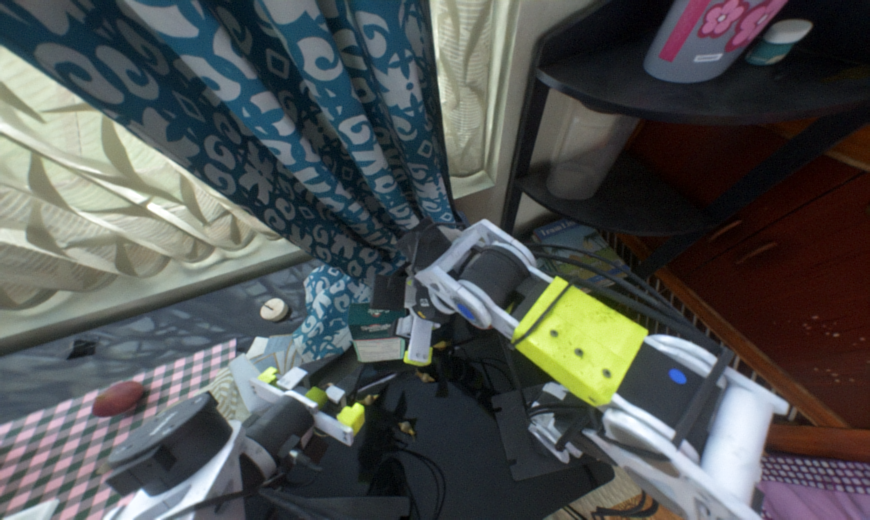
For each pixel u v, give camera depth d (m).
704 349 0.212
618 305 1.122
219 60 0.296
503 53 0.583
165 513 0.236
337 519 0.254
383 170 0.480
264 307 0.667
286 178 0.527
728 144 0.656
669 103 0.472
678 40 0.466
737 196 0.635
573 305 0.231
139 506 0.253
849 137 0.528
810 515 0.724
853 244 0.565
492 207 0.930
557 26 0.551
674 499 0.214
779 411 0.190
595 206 0.729
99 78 0.288
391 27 0.322
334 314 0.646
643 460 0.200
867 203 0.538
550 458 0.498
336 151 0.551
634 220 0.698
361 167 0.461
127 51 0.316
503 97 0.635
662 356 0.208
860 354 0.616
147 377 0.618
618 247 1.048
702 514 0.215
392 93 0.378
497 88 0.647
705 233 0.715
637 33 0.594
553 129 0.755
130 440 0.260
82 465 0.550
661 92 0.490
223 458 0.257
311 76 0.339
